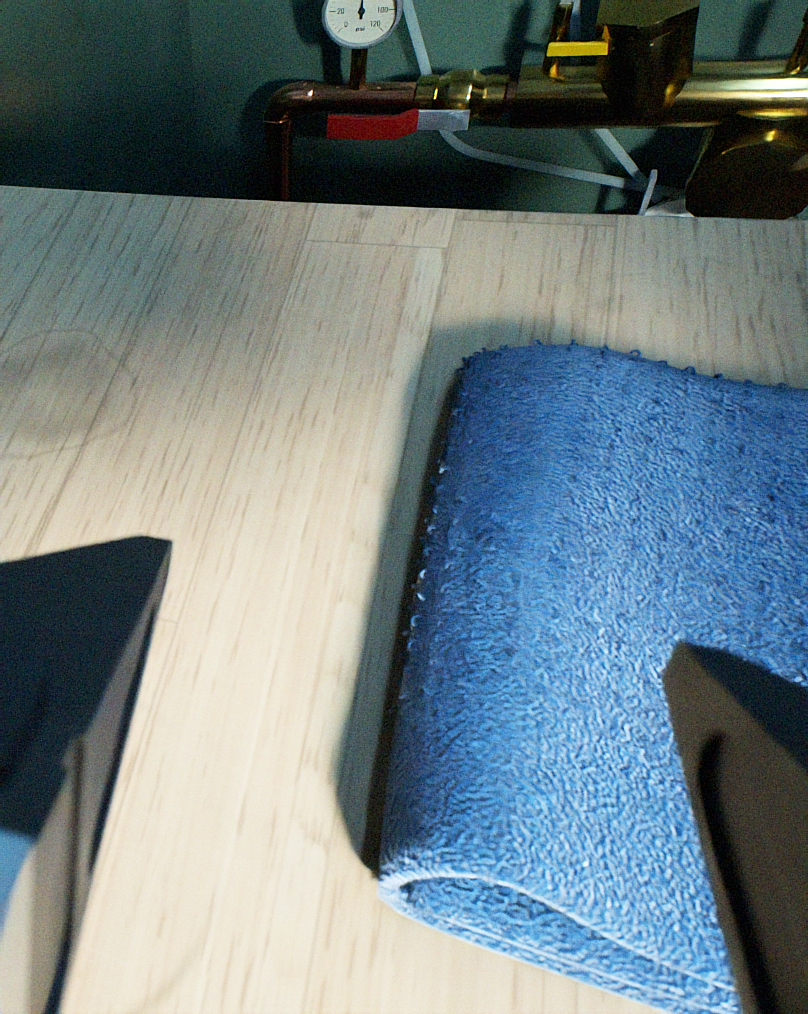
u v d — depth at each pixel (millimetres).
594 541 222
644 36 766
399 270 318
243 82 1015
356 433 279
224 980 199
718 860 94
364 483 268
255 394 295
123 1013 199
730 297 287
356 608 245
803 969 81
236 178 1099
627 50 783
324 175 1060
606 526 225
